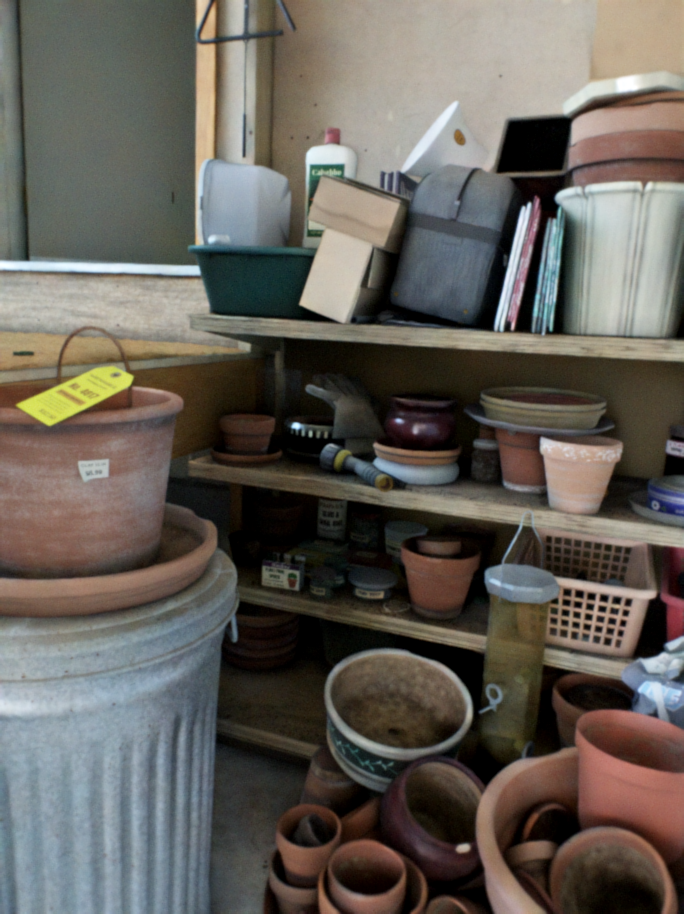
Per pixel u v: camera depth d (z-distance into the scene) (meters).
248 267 1.565
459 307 1.414
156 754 0.903
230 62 1.952
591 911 0.958
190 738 0.944
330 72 1.858
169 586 0.880
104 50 2.494
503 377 1.821
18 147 2.468
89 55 2.477
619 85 1.265
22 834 0.839
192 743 0.966
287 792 1.455
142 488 0.898
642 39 1.583
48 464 0.823
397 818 1.111
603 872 0.963
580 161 1.349
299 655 1.849
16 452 0.818
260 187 1.662
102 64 2.500
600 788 0.991
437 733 1.371
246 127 1.860
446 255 1.410
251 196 1.657
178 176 2.684
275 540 1.929
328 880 1.031
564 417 1.414
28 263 2.228
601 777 0.987
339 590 1.696
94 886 0.886
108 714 0.837
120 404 1.058
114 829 0.877
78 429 0.819
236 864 1.262
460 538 1.749
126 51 2.525
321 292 1.484
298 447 1.733
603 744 1.107
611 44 1.606
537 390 1.653
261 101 1.867
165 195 2.677
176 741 0.929
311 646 1.901
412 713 1.413
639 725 1.110
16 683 0.773
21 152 2.482
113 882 0.892
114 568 0.898
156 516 0.945
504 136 1.524
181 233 2.729
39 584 0.792
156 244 2.697
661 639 1.508
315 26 1.852
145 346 1.830
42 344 1.785
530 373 1.795
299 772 1.519
